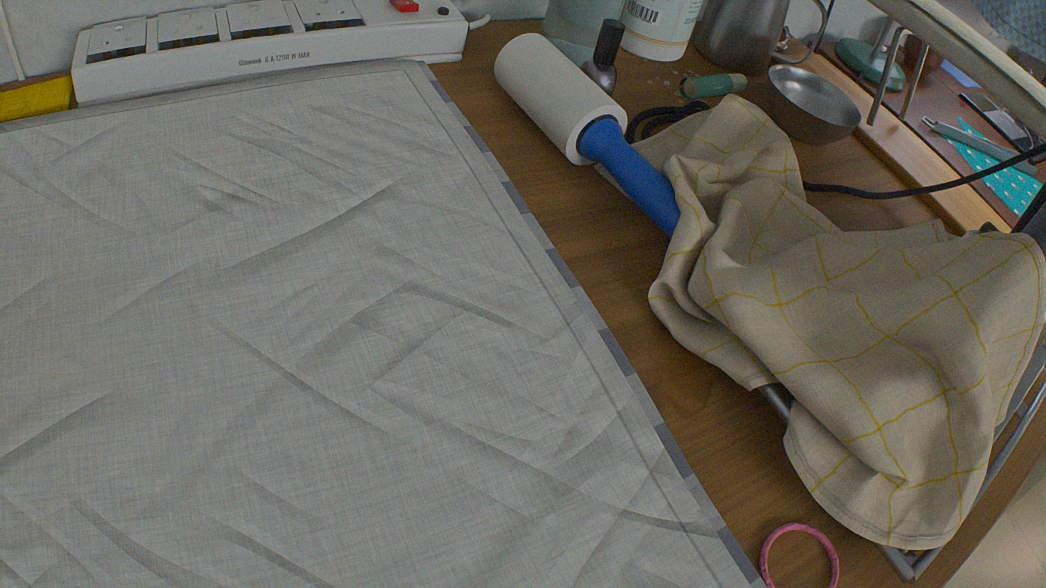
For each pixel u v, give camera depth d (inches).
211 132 15.03
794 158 18.16
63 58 17.50
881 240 15.62
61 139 13.83
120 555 7.66
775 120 21.90
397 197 14.53
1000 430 12.10
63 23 16.71
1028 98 16.23
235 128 15.29
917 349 11.18
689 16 22.47
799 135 21.12
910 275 12.51
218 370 10.49
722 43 23.91
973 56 17.64
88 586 7.12
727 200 15.46
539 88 17.55
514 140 18.13
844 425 10.69
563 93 17.05
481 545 9.17
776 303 13.26
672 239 14.16
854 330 12.03
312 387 10.68
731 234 14.97
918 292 10.98
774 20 22.82
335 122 16.15
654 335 13.86
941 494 10.14
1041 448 12.85
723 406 12.73
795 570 10.07
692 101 20.06
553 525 9.61
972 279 10.21
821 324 12.65
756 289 13.17
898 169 21.53
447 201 14.73
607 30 18.28
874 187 20.59
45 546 7.30
